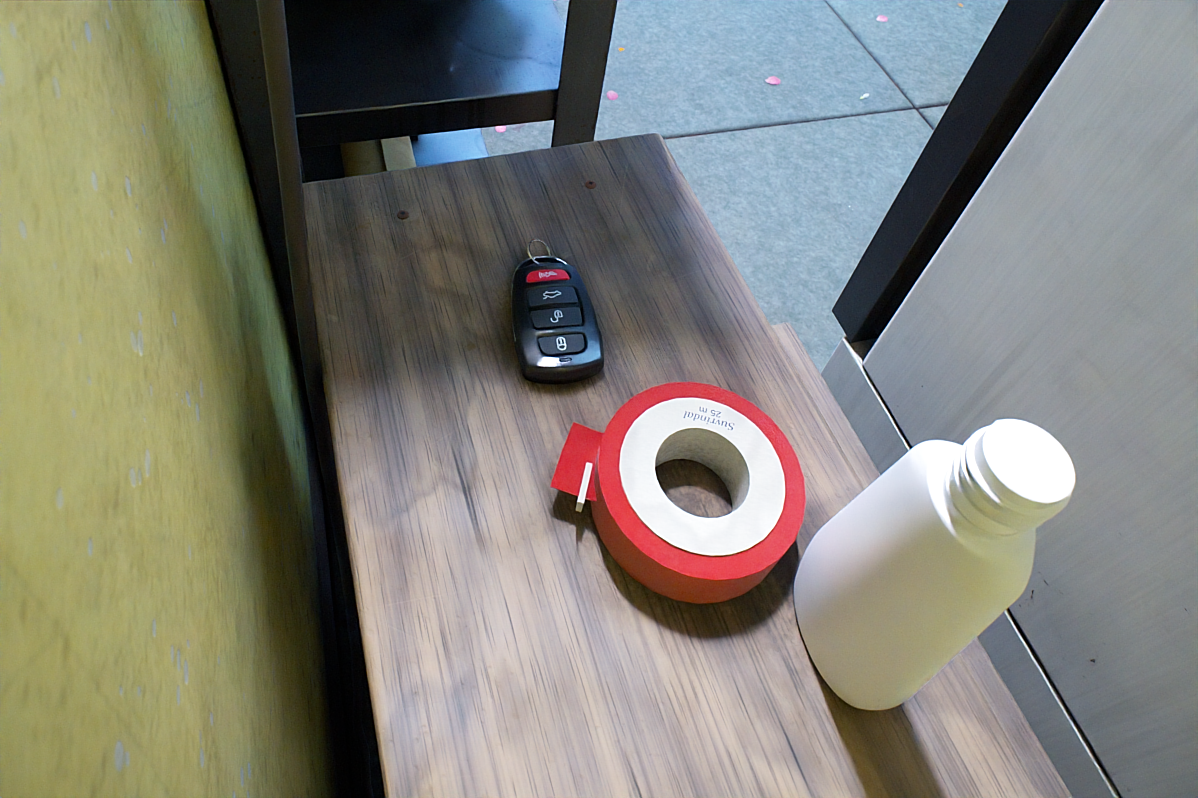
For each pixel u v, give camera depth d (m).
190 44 0.374
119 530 0.175
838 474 0.340
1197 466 0.446
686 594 0.294
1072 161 0.495
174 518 0.223
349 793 0.631
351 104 0.530
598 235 0.417
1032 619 0.577
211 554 0.263
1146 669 0.494
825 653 0.280
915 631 0.233
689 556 0.286
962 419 0.618
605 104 1.249
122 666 0.165
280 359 0.583
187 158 0.323
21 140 0.151
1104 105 0.470
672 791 0.261
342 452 0.327
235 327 0.387
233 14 0.451
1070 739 0.559
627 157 0.458
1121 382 0.483
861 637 0.257
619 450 0.311
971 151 0.573
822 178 1.182
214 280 0.346
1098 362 0.497
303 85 0.538
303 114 0.520
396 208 0.417
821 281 1.051
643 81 1.296
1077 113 0.487
